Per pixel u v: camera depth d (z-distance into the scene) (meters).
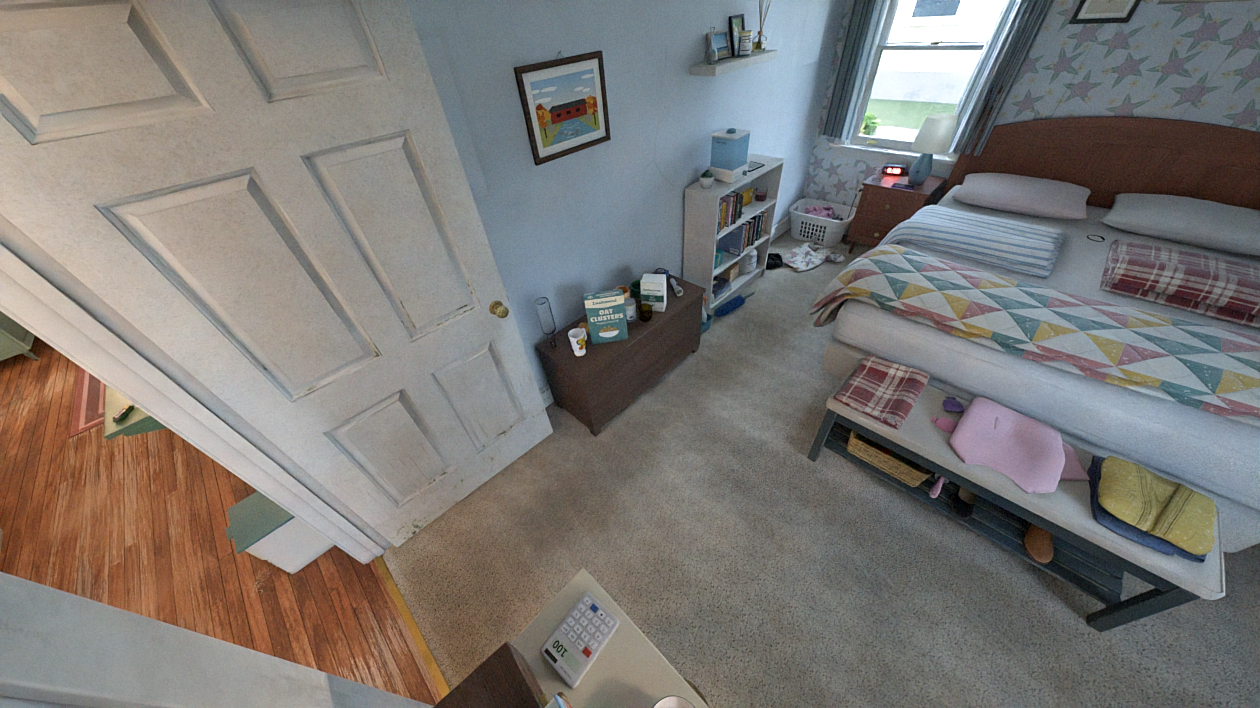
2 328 3.070
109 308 0.933
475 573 1.748
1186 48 2.062
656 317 2.197
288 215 1.049
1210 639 1.389
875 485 1.900
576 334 1.993
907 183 2.982
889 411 1.600
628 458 2.120
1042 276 1.964
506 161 1.603
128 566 1.897
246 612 1.704
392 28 1.023
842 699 1.350
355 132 1.066
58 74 0.736
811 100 3.163
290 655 1.573
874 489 1.886
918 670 1.389
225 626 1.670
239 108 0.905
